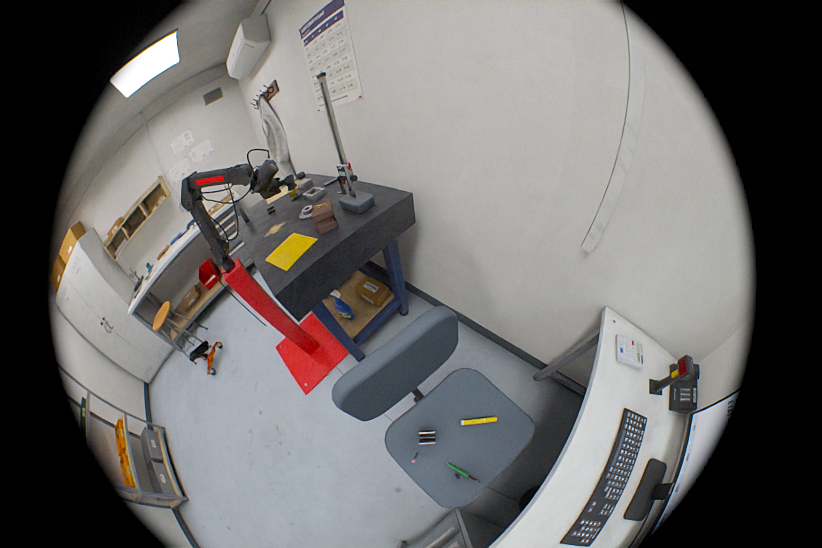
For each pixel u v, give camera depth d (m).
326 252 0.589
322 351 1.319
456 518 0.423
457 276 1.069
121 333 0.643
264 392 1.135
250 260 1.906
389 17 0.278
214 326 1.578
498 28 0.192
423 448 0.513
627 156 0.211
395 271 1.083
